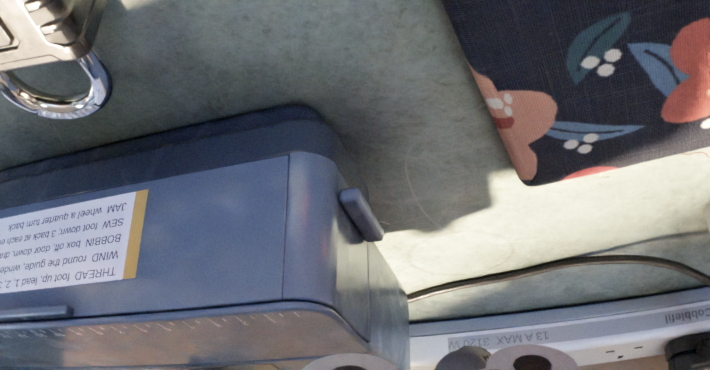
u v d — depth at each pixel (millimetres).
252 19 208
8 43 173
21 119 257
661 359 494
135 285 217
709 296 414
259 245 208
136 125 261
